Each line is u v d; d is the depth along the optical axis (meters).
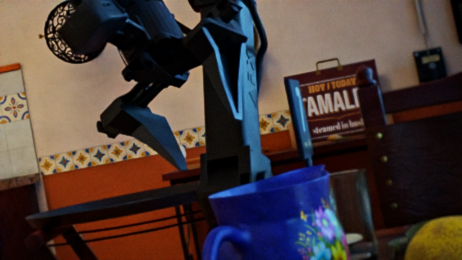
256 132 1.053
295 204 0.683
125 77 0.824
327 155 4.454
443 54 4.757
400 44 4.802
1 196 4.610
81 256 2.234
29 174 4.982
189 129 4.991
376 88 1.592
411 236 1.056
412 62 4.785
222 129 1.039
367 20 4.842
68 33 0.778
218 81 0.776
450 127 1.561
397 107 1.583
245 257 0.684
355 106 4.703
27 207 4.938
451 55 4.749
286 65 4.912
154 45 0.816
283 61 4.916
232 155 1.016
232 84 0.797
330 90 4.732
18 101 5.183
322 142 4.635
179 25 0.870
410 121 1.570
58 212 2.191
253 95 1.070
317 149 4.433
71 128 5.126
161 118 0.855
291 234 0.678
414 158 1.558
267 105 4.919
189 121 4.997
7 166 5.174
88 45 0.786
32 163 5.147
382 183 1.554
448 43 4.755
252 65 1.086
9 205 4.691
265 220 0.683
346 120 4.708
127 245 5.026
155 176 5.017
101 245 5.055
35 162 5.143
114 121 0.821
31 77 5.189
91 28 0.768
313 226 0.684
